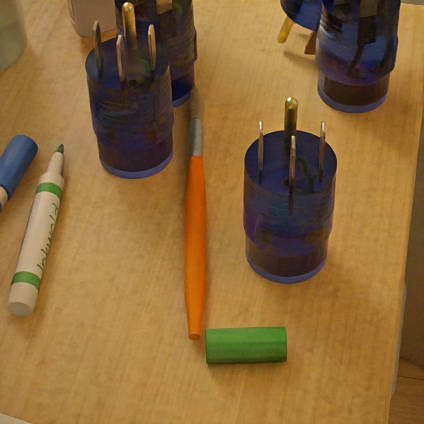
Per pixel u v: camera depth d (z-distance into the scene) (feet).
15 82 2.221
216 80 2.213
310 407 1.675
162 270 1.870
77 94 2.191
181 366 1.732
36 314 1.809
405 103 2.154
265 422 1.658
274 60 2.253
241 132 2.105
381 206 1.964
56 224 1.948
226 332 1.713
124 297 1.831
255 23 2.341
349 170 2.028
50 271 1.873
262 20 2.348
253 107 2.154
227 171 2.032
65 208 1.975
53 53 2.284
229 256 1.889
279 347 1.701
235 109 2.151
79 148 2.082
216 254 1.893
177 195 1.992
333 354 1.743
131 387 1.707
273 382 1.708
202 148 2.038
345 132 2.099
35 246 1.850
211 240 1.915
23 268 1.816
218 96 2.178
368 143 2.077
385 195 1.982
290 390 1.697
